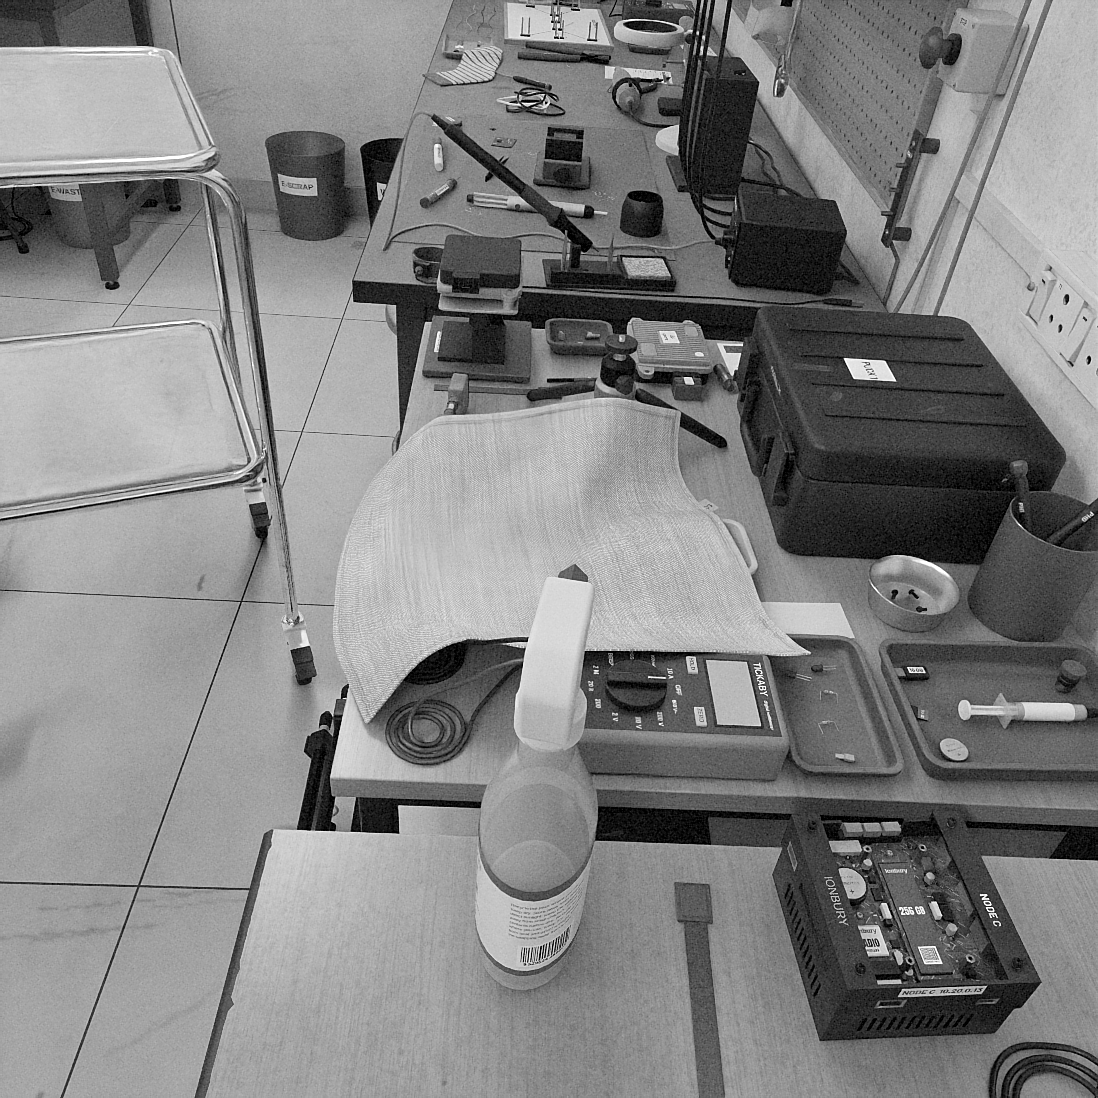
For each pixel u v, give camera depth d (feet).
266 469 4.741
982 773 2.212
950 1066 1.747
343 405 7.918
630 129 5.954
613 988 1.810
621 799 2.184
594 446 2.945
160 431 4.832
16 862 4.583
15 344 5.383
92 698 5.373
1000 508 2.741
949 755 2.277
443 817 4.938
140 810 4.845
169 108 4.146
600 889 1.966
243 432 4.845
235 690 5.490
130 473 4.546
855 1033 1.745
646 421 3.064
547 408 3.023
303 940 1.838
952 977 1.718
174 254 9.914
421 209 4.665
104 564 6.226
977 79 3.319
